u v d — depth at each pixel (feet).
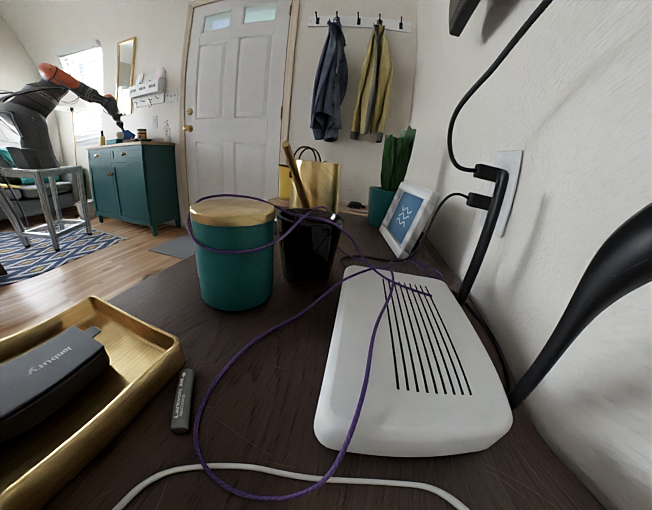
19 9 5.212
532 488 0.242
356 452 0.315
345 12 3.532
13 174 3.224
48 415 0.254
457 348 0.460
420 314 0.580
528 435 0.302
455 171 1.412
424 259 1.286
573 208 0.372
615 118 0.307
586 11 0.396
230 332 0.601
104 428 0.249
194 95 5.011
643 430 0.241
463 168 0.812
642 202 0.262
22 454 0.227
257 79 4.550
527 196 0.624
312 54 4.080
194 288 0.776
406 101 4.012
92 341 0.373
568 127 0.379
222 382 0.451
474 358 0.428
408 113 4.091
